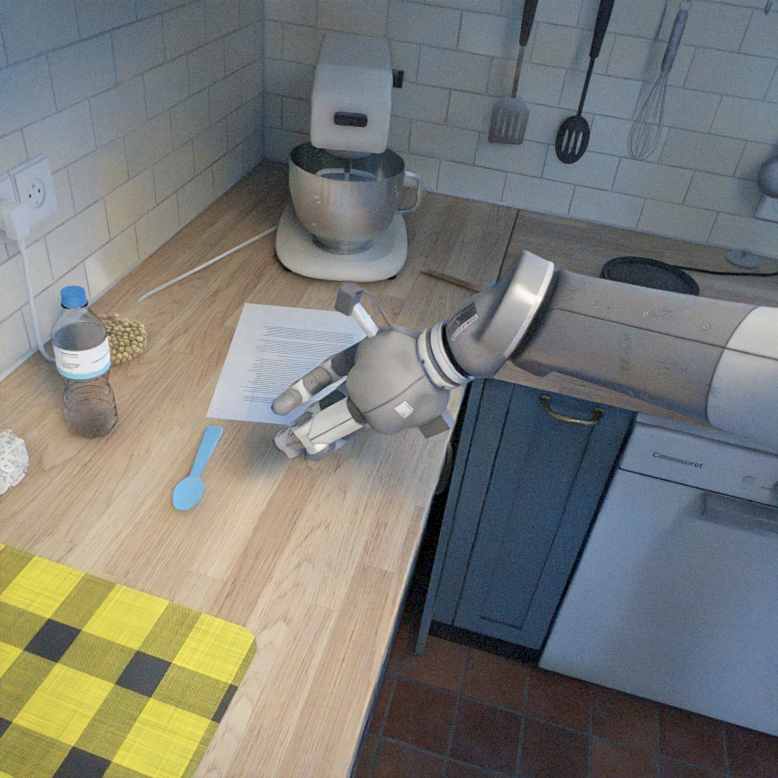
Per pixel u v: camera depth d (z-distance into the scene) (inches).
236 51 57.47
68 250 42.52
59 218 41.04
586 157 60.29
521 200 63.83
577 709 65.88
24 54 35.51
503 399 48.99
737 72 53.97
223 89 56.82
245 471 35.57
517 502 54.50
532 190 63.06
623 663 60.80
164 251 52.11
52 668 26.65
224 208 58.61
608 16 51.86
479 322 23.20
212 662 27.42
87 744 24.64
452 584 61.41
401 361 25.30
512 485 53.23
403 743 62.00
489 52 57.60
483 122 60.83
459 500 55.51
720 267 58.55
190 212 56.27
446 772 60.39
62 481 33.94
